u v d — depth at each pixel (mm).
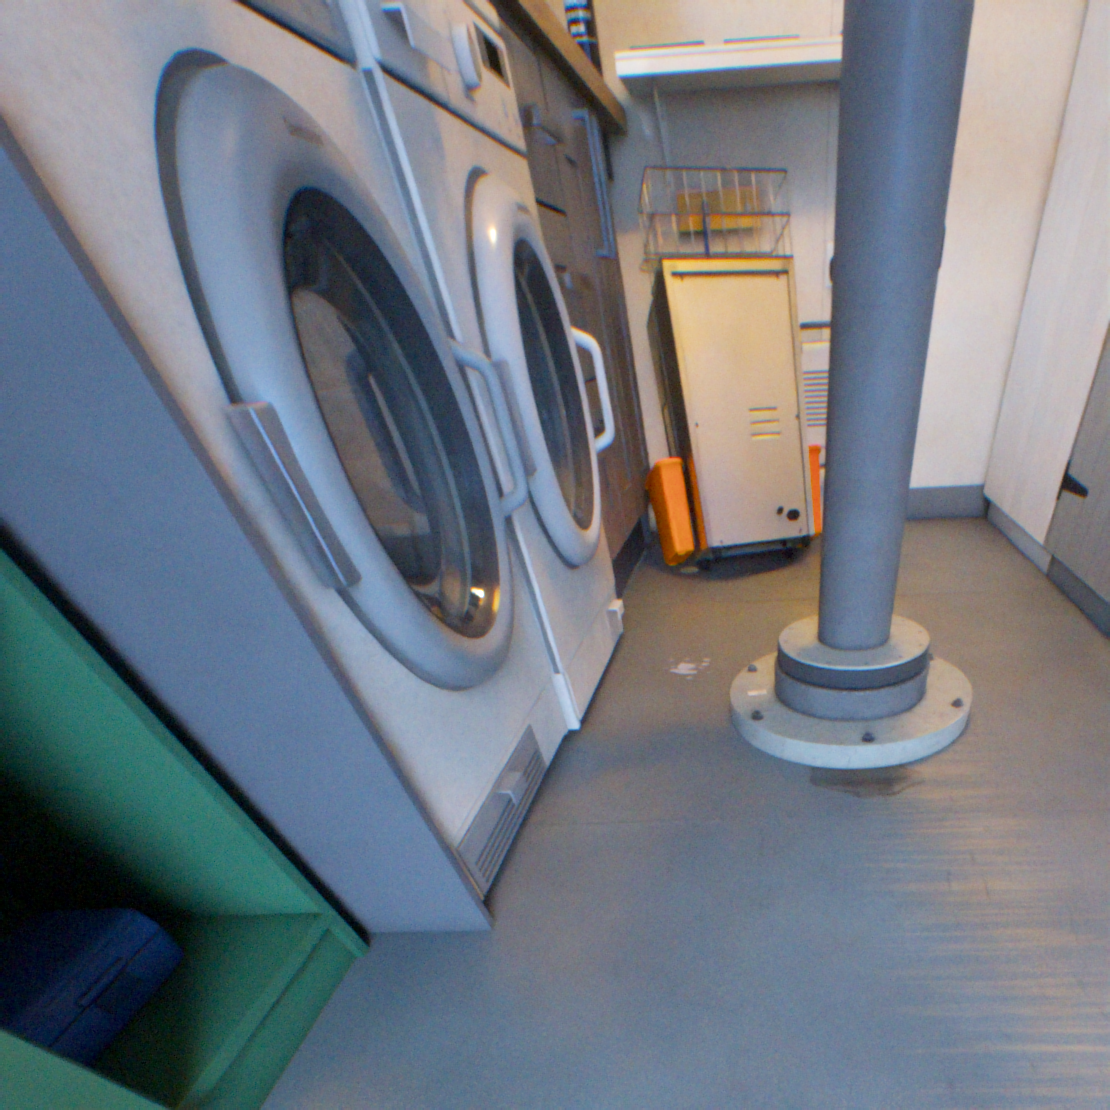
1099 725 1117
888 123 616
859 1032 668
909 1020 677
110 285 361
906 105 606
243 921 704
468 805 770
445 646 649
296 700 540
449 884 733
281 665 515
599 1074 645
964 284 1757
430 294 701
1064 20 1420
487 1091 636
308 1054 678
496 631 773
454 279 716
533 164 982
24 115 320
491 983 740
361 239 541
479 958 770
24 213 318
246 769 600
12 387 374
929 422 2005
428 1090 640
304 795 626
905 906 804
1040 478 1674
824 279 1751
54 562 452
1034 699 1199
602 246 1379
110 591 468
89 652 472
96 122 355
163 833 611
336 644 542
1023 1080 619
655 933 788
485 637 748
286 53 495
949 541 2003
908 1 561
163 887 676
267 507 471
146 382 371
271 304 430
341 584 521
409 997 730
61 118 337
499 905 839
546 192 1038
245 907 703
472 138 764
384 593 560
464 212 755
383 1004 724
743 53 1358
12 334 355
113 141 364
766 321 1516
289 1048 672
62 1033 544
